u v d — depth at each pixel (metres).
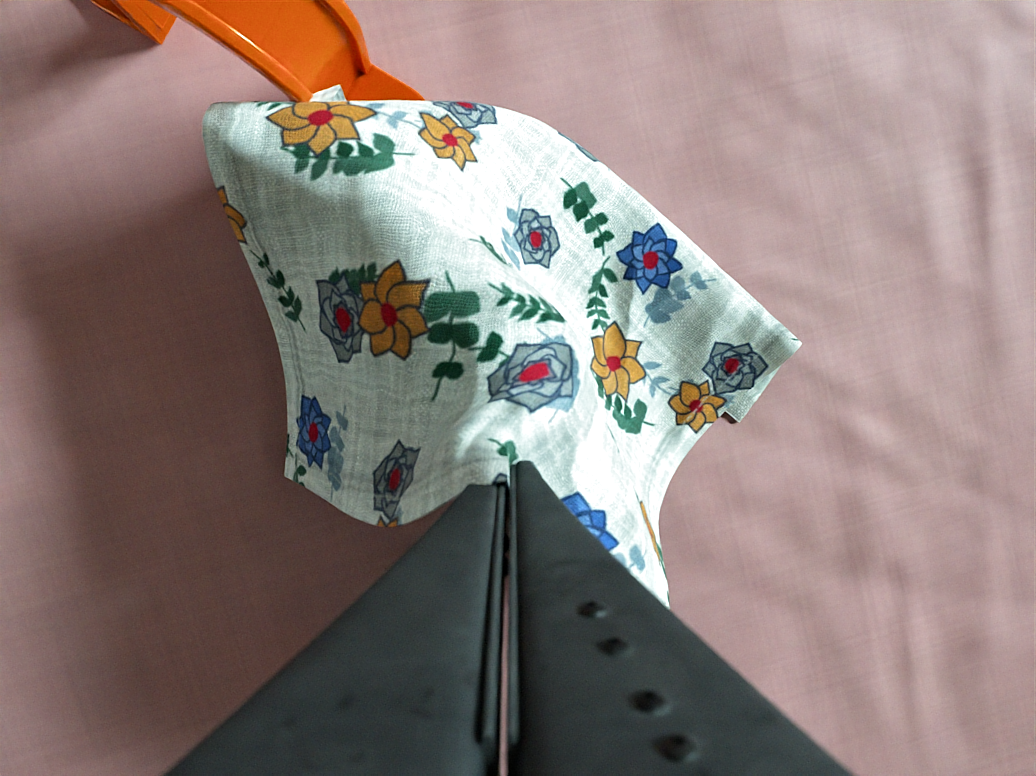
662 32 0.223
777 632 0.244
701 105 0.226
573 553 0.107
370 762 0.066
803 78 0.228
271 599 0.228
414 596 0.096
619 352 0.225
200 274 0.217
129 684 0.226
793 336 0.227
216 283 0.218
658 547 0.212
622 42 0.222
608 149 0.224
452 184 0.176
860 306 0.236
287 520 0.226
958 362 0.241
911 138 0.232
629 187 0.216
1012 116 0.235
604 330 0.222
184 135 0.213
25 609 0.221
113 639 0.225
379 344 0.165
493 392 0.154
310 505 0.226
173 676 0.227
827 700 0.247
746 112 0.227
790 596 0.243
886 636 0.247
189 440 0.221
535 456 0.156
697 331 0.226
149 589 0.224
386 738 0.069
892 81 0.230
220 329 0.219
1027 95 0.234
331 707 0.074
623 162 0.225
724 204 0.229
